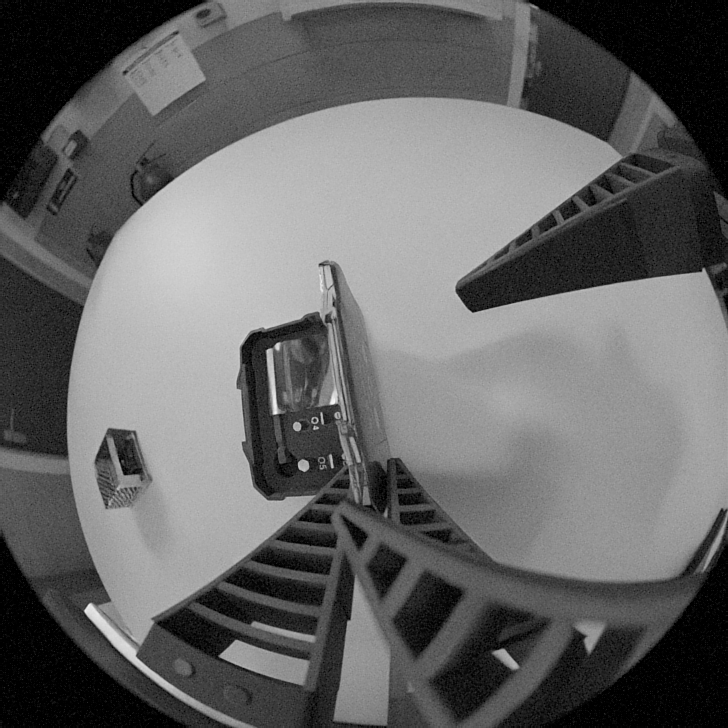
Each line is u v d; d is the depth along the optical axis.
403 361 0.148
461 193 0.178
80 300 0.603
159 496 0.148
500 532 0.113
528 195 0.170
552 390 0.129
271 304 0.172
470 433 0.132
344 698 0.070
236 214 0.214
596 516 0.098
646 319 0.122
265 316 0.170
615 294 0.134
